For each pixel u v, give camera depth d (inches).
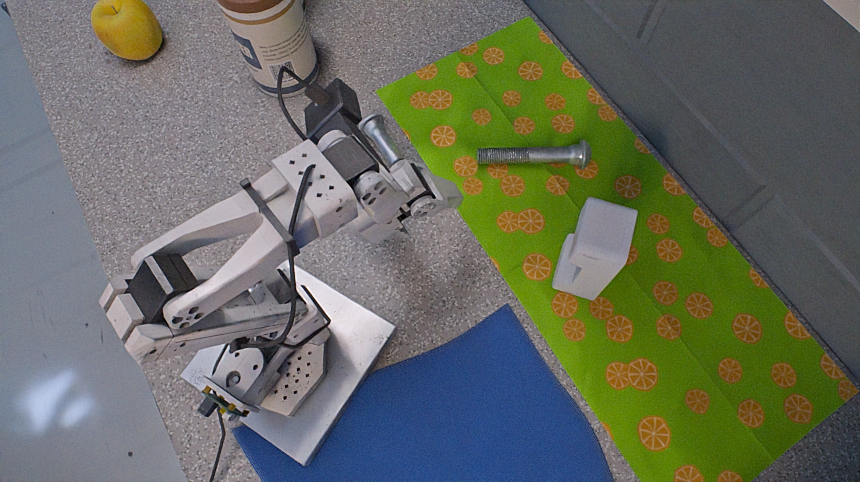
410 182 16.34
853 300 19.76
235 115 26.57
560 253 23.09
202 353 21.40
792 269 21.71
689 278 22.98
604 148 25.47
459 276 23.23
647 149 25.42
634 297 22.71
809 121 17.83
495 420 20.94
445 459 20.44
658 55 22.47
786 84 17.91
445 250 23.69
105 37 26.00
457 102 26.60
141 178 25.32
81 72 27.79
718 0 18.61
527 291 22.89
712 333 22.08
